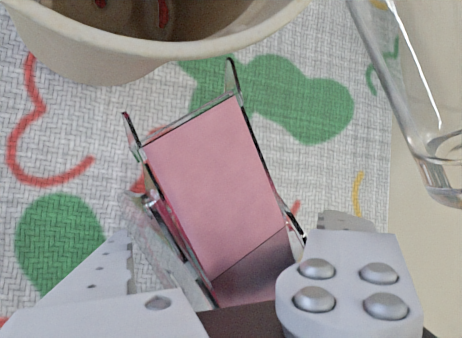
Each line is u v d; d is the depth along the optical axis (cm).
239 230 10.6
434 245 21.6
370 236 8.5
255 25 8.9
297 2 9.2
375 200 20.2
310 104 19.3
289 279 6.9
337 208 19.4
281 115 18.7
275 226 11.2
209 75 17.6
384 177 20.6
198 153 9.7
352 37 20.6
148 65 12.2
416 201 21.4
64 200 15.0
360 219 13.2
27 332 6.1
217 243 10.3
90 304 6.9
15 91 14.7
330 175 19.4
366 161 20.2
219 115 9.8
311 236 8.6
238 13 11.3
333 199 19.3
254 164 10.5
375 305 5.8
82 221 15.2
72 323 6.3
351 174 19.8
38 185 14.7
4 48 14.7
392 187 20.9
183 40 15.2
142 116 16.4
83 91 15.6
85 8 15.5
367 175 20.2
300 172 18.8
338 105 19.9
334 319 5.7
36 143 14.8
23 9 7.0
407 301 6.1
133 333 6.1
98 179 15.5
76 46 10.2
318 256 7.7
